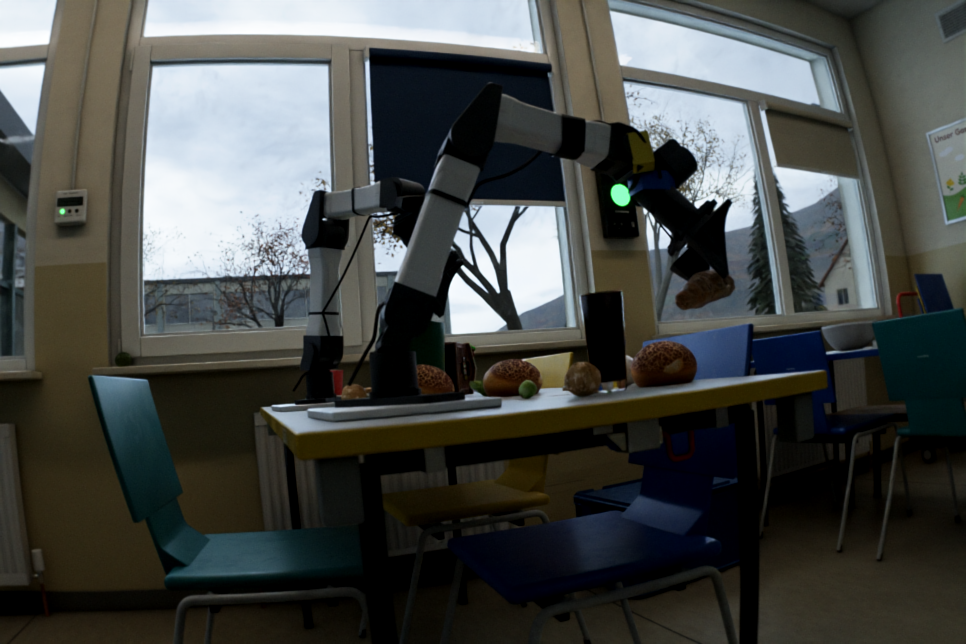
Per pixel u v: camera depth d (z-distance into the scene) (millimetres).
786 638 1417
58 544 1949
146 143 2292
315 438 568
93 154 2158
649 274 2958
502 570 1002
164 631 1819
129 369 2005
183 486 2141
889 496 1824
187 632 1827
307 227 1399
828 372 2087
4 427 1853
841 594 1608
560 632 1751
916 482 2686
